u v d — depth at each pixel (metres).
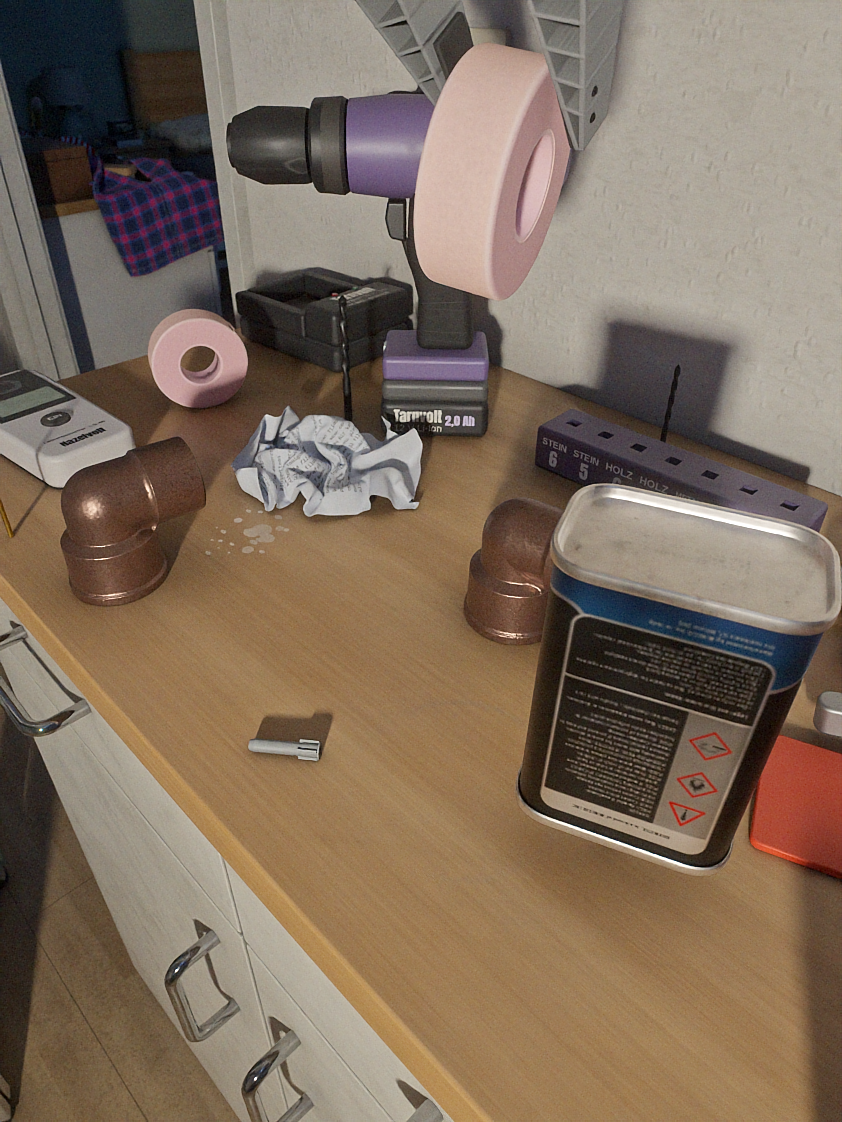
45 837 1.277
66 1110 0.962
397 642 0.380
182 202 1.859
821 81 0.411
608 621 0.206
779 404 0.501
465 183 0.210
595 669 0.217
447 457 0.530
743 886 0.277
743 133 0.449
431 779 0.314
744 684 0.200
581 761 0.239
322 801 0.305
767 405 0.508
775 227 0.458
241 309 0.686
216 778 0.313
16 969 1.102
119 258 1.828
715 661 0.200
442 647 0.377
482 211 0.212
